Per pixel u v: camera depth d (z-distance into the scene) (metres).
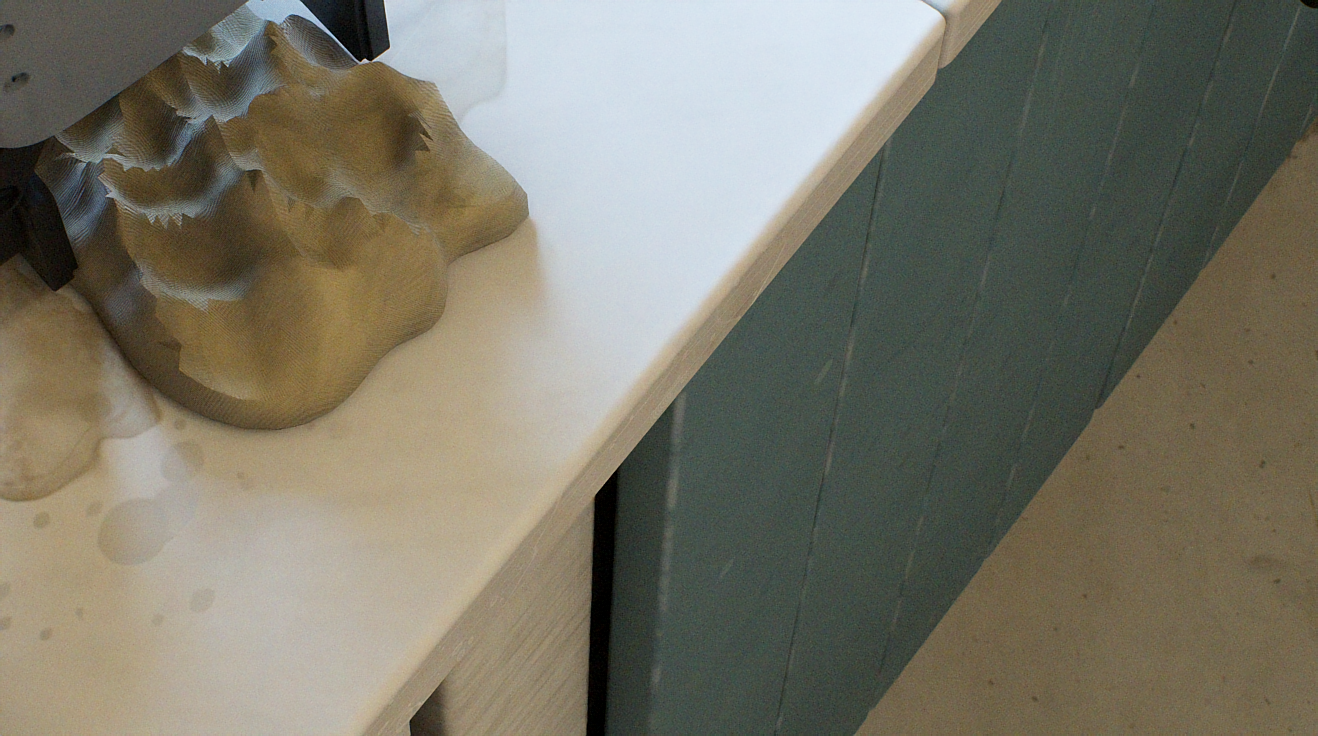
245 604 0.687
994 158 1.017
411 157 0.713
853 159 0.754
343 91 0.710
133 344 0.703
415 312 0.708
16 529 0.693
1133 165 1.248
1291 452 1.685
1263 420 1.693
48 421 0.704
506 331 0.717
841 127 0.743
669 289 0.723
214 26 0.723
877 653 1.408
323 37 0.729
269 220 0.686
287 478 0.700
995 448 1.359
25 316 0.715
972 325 1.152
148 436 0.704
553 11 0.754
